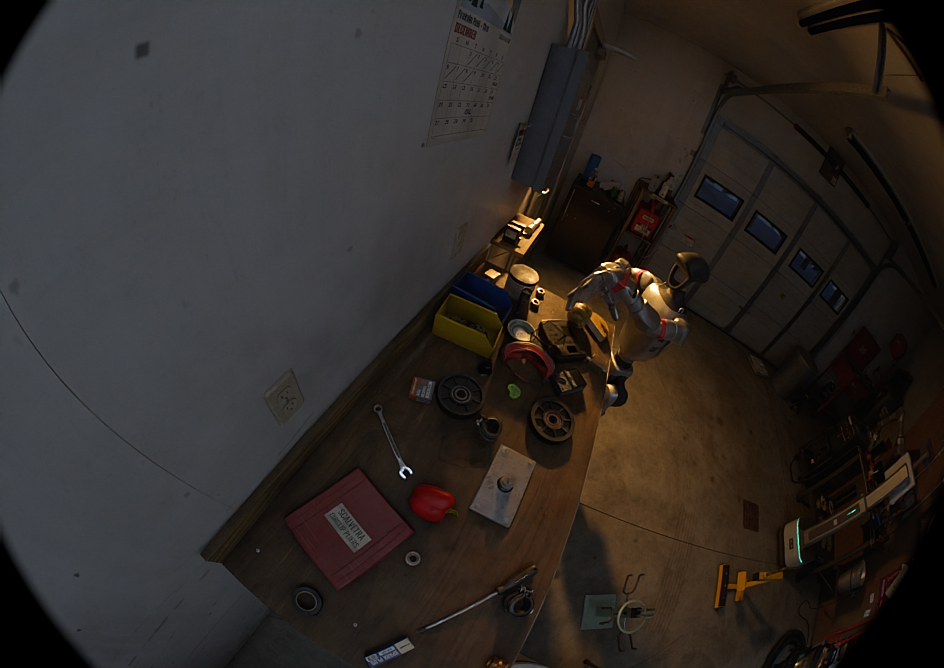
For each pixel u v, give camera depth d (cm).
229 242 25.4
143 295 17.8
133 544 17.2
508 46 54.3
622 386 117.6
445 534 53.8
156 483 22.4
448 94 46.7
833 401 232.7
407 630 37.3
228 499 38.1
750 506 142.9
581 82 81.8
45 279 7.7
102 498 13.6
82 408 12.4
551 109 89.3
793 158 171.2
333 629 34.0
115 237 13.4
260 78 18.9
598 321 110.2
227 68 15.5
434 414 74.1
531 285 108.1
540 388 86.5
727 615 80.8
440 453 67.1
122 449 17.3
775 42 75.0
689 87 200.9
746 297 273.2
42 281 7.4
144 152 13.0
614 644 82.5
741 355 283.9
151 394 20.9
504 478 61.6
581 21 74.9
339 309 50.9
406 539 50.6
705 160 229.4
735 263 263.8
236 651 50.4
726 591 91.8
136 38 6.9
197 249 22.0
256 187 25.4
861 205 129.3
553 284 287.5
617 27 185.5
